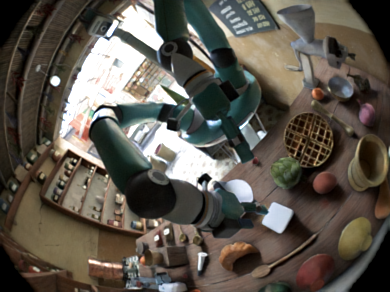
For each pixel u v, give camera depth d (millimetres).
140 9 966
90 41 828
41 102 733
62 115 1278
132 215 1669
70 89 1073
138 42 343
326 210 165
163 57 181
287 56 527
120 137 190
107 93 5611
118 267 703
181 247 432
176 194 154
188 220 157
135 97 6598
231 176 481
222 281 252
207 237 406
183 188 155
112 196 1662
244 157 205
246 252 252
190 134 638
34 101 590
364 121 99
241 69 425
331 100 240
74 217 901
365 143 80
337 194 155
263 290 123
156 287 331
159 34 166
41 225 450
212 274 289
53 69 635
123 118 349
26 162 588
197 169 1939
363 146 87
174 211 159
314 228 168
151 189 133
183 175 2127
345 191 135
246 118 482
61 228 675
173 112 600
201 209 157
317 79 304
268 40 536
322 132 234
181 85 206
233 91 187
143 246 581
